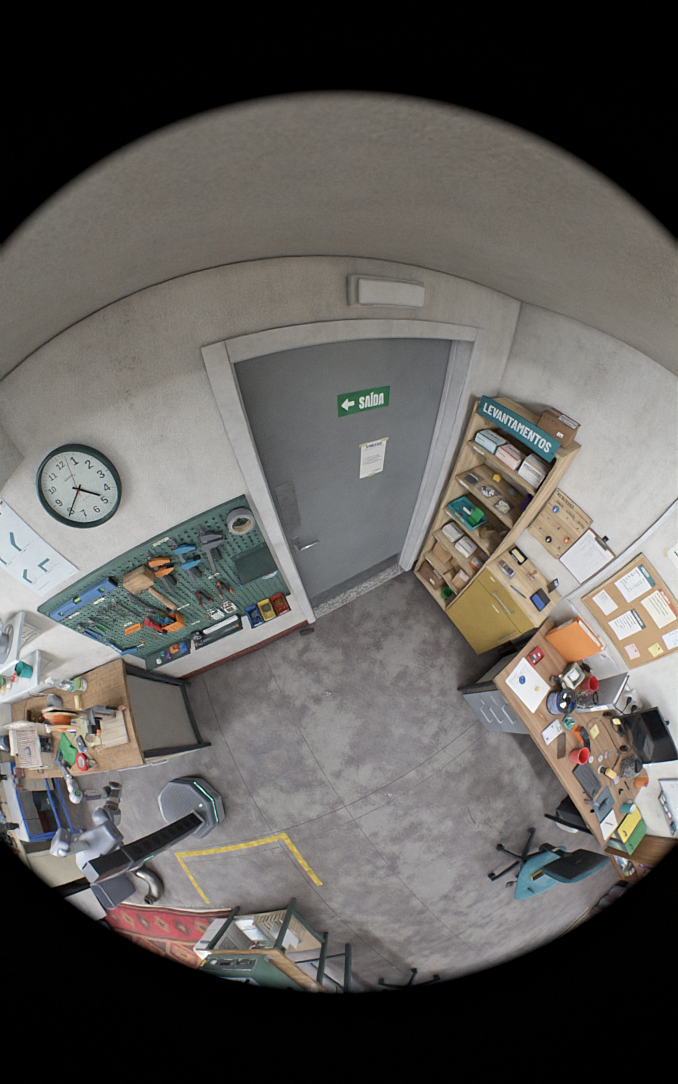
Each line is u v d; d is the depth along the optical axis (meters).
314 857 0.910
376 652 1.968
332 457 1.085
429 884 0.661
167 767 1.276
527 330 0.741
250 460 0.761
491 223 0.105
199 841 0.882
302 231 0.201
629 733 0.578
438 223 0.145
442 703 1.668
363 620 2.145
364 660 1.932
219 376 0.517
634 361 0.381
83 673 0.993
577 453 0.849
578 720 0.865
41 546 0.467
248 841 0.962
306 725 1.619
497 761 1.293
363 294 0.471
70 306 0.131
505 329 0.775
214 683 1.796
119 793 0.593
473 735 1.470
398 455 1.291
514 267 0.239
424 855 0.868
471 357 0.836
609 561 0.838
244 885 0.654
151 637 1.113
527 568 1.355
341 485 1.250
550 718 0.927
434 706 1.660
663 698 0.479
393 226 0.180
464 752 1.395
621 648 0.807
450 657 1.894
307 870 0.823
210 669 1.859
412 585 2.328
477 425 1.105
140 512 0.665
